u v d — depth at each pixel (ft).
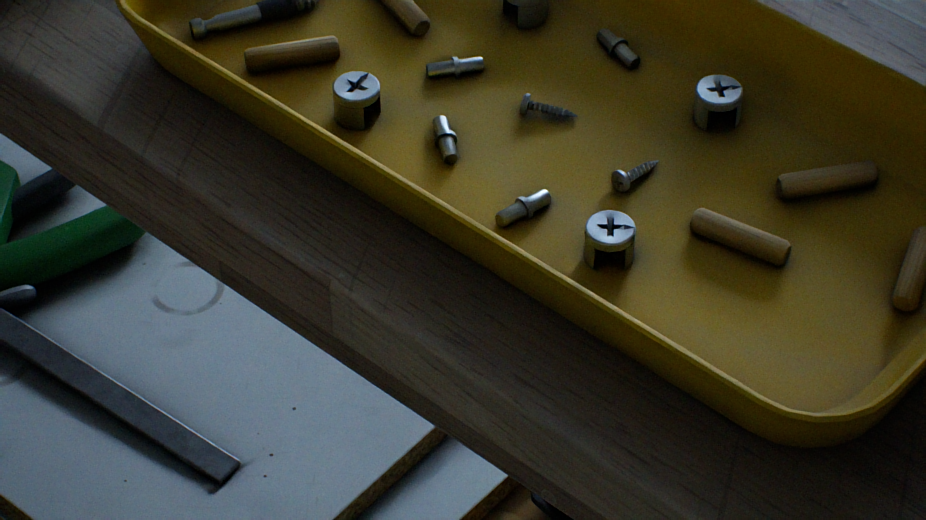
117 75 2.319
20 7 2.400
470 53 2.318
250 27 2.352
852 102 2.211
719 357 2.015
